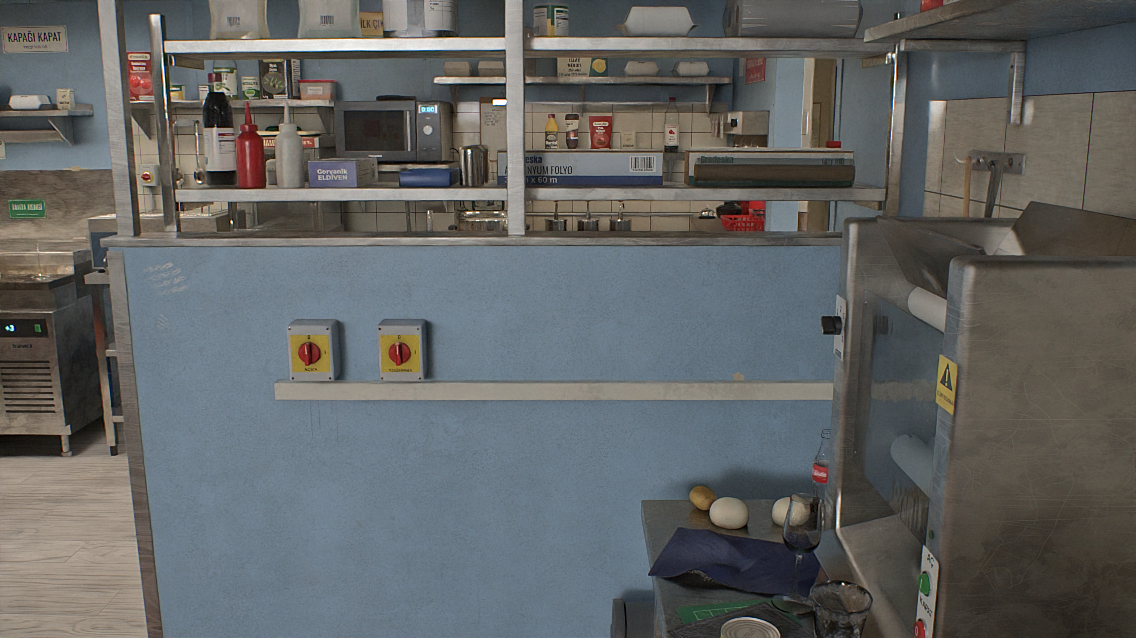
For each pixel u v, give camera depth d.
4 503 3.985
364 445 2.258
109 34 2.091
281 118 4.791
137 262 2.168
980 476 1.119
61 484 4.204
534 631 2.358
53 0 4.699
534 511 2.291
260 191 2.253
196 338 2.205
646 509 1.912
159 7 4.722
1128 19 1.310
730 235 2.174
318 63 4.779
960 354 1.093
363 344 2.207
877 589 1.408
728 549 1.703
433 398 2.202
